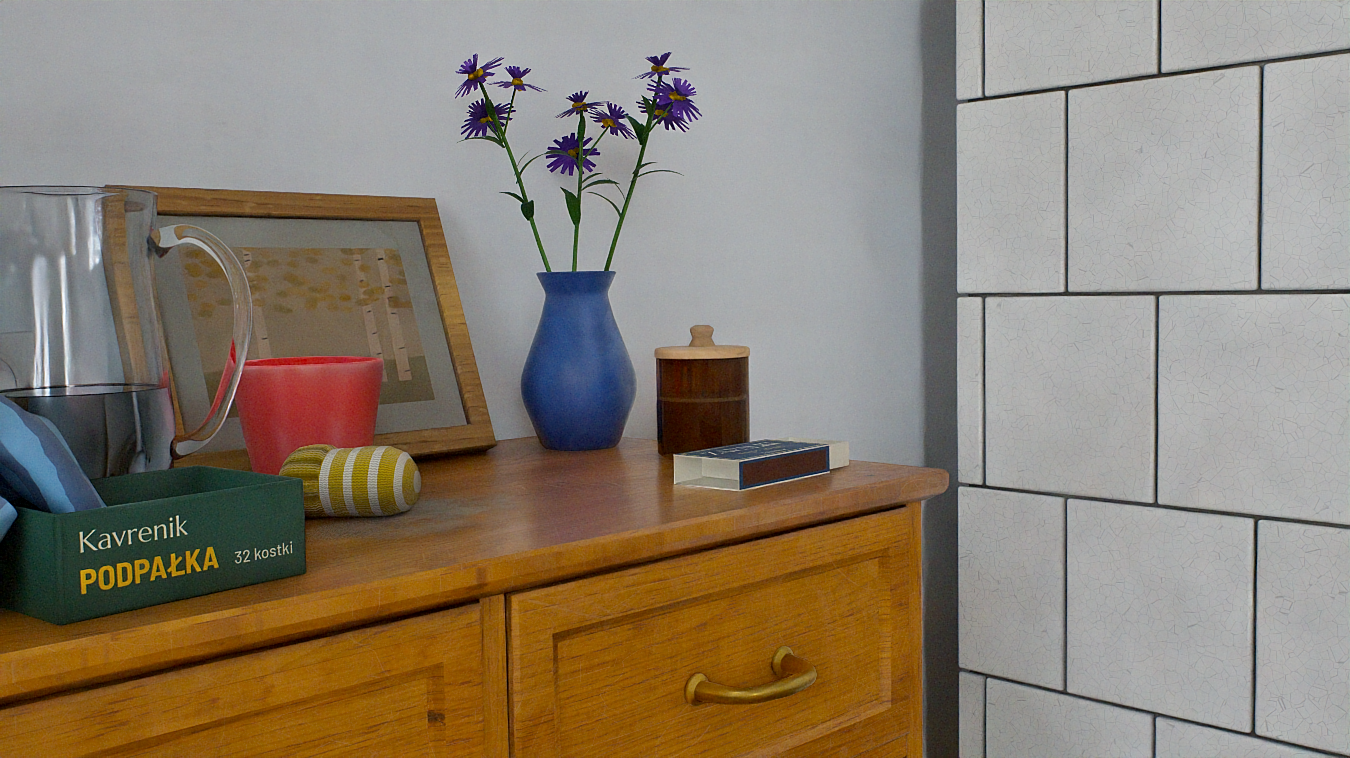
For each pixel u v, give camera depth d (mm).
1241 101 1361
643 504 878
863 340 1709
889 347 1750
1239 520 1390
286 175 1125
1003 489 1606
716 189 1503
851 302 1688
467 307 1264
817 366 1644
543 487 962
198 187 1070
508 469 1061
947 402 1853
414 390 1134
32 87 977
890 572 984
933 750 1860
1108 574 1500
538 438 1197
